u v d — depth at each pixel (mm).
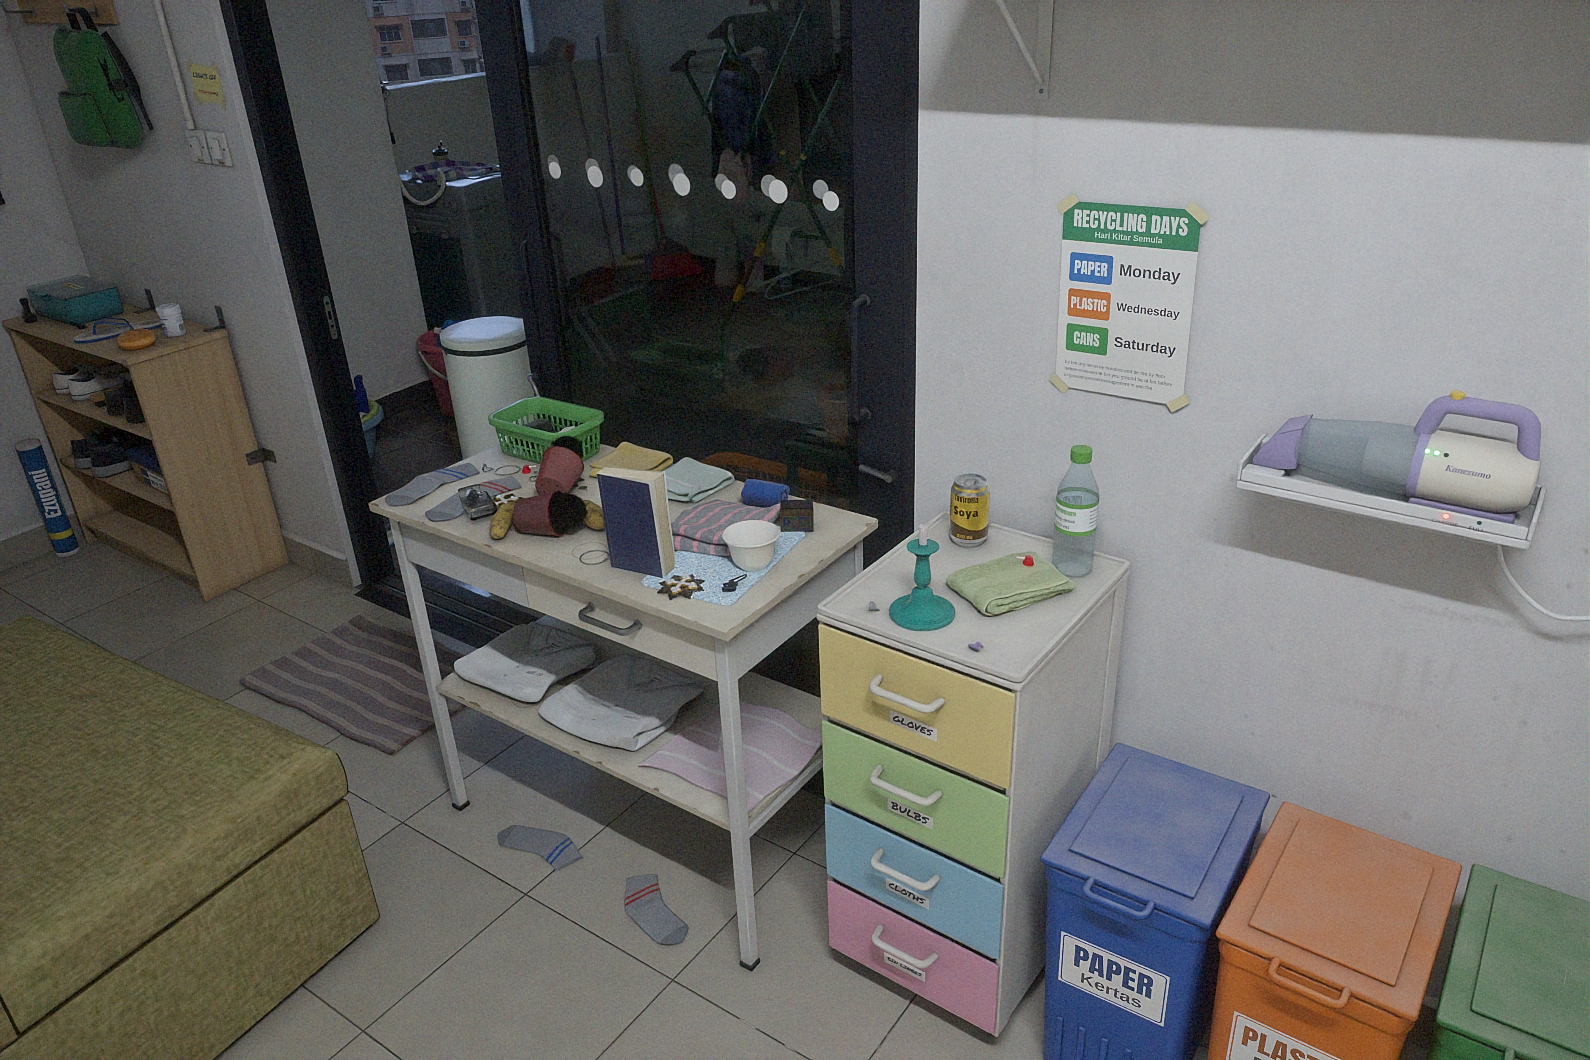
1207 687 1954
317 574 3646
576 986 2169
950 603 1800
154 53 3033
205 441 3396
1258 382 1698
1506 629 1634
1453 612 1667
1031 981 2057
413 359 4888
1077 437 1907
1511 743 1694
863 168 1977
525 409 2513
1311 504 1713
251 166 2988
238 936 2025
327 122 4317
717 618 1835
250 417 3520
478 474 2372
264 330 3269
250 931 2045
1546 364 1476
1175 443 1812
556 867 2443
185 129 3078
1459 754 1746
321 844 2145
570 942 2264
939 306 1960
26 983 1714
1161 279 1714
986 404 1984
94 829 1935
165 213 3328
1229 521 1811
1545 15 1336
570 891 2386
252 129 2956
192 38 2907
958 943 2064
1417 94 1440
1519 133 1395
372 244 4596
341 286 4527
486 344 3766
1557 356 1465
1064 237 1778
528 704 2398
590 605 2016
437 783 2711
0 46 3417
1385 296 1553
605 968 2204
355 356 4654
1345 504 1562
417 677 3097
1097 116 1679
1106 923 1736
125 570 3721
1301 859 1715
